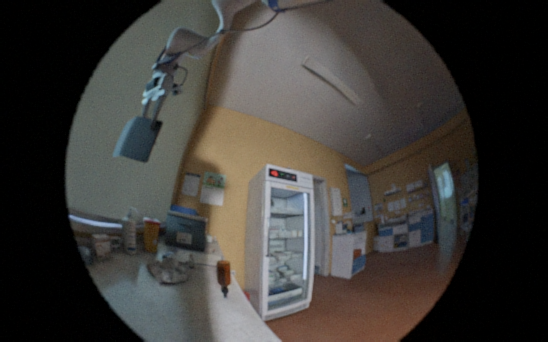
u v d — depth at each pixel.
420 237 1.422
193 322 0.094
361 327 0.322
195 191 1.457
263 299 0.808
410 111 1.364
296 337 0.449
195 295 0.200
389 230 2.349
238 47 1.039
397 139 2.309
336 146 3.067
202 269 0.404
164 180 0.869
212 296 0.223
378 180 3.582
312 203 1.392
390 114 1.695
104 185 0.170
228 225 1.520
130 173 0.365
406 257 1.290
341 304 0.853
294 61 1.253
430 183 1.658
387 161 3.112
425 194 1.802
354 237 1.779
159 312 0.069
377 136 2.425
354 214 2.369
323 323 0.590
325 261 2.029
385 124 1.994
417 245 1.438
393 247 2.082
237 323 0.132
